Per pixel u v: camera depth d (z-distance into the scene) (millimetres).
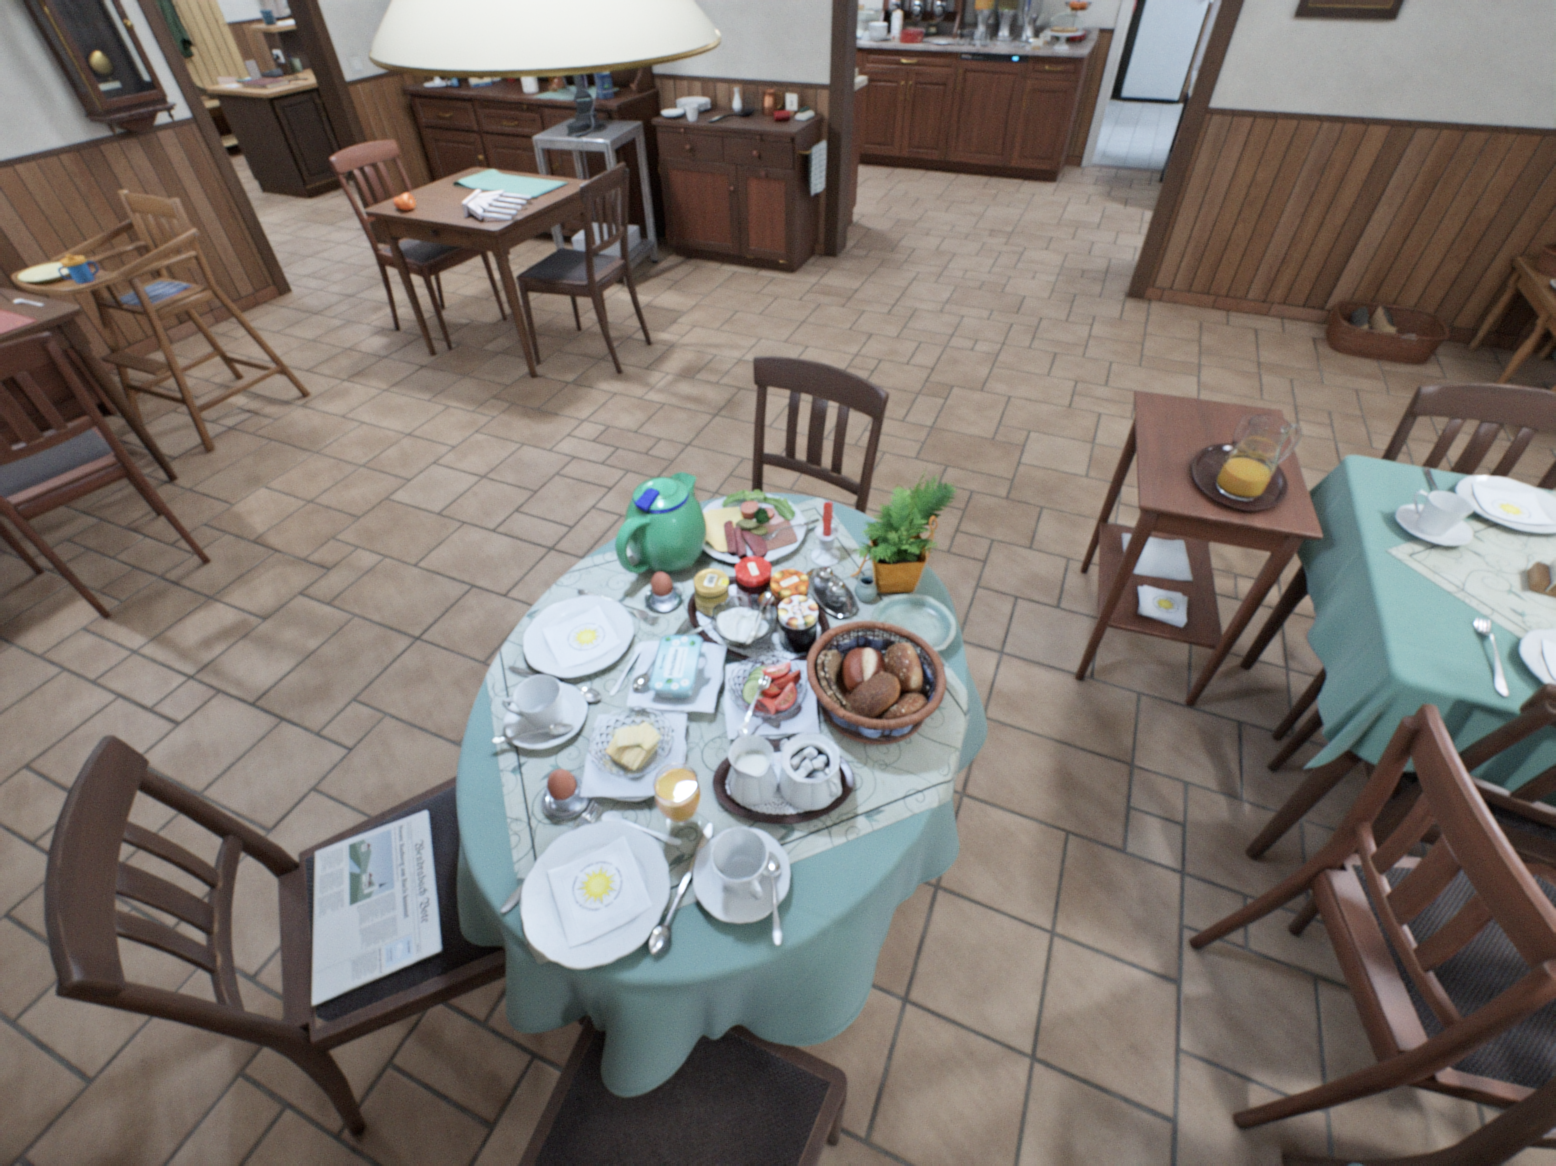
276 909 1802
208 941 1149
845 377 1877
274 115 5692
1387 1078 1166
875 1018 1605
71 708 2266
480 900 1126
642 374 3784
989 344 3965
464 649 2416
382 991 1236
